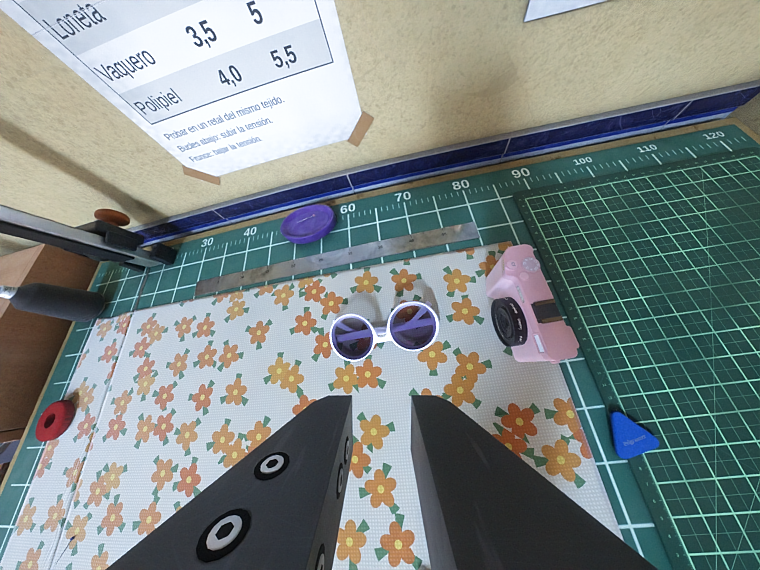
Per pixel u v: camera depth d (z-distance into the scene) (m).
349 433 0.078
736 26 0.231
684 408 0.196
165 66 0.217
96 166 0.304
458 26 0.216
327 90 0.257
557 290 0.258
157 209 0.393
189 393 0.297
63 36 0.188
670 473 0.181
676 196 0.272
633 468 0.187
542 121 0.320
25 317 0.361
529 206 0.306
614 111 0.310
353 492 0.221
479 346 0.253
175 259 0.406
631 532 0.175
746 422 0.183
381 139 0.324
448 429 0.065
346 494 0.222
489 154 0.352
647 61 0.257
